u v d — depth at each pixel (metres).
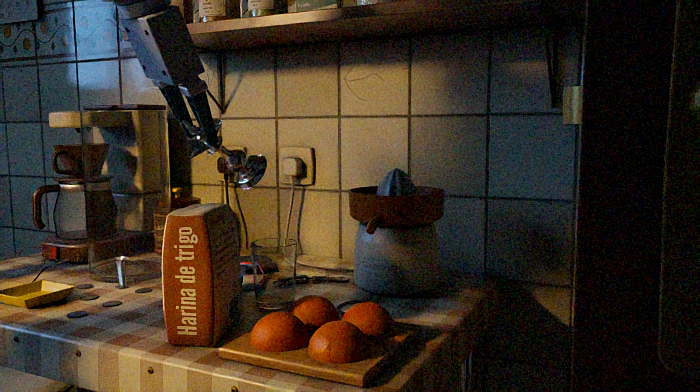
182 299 0.720
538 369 1.062
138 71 1.407
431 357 0.702
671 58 0.271
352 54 1.156
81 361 0.751
